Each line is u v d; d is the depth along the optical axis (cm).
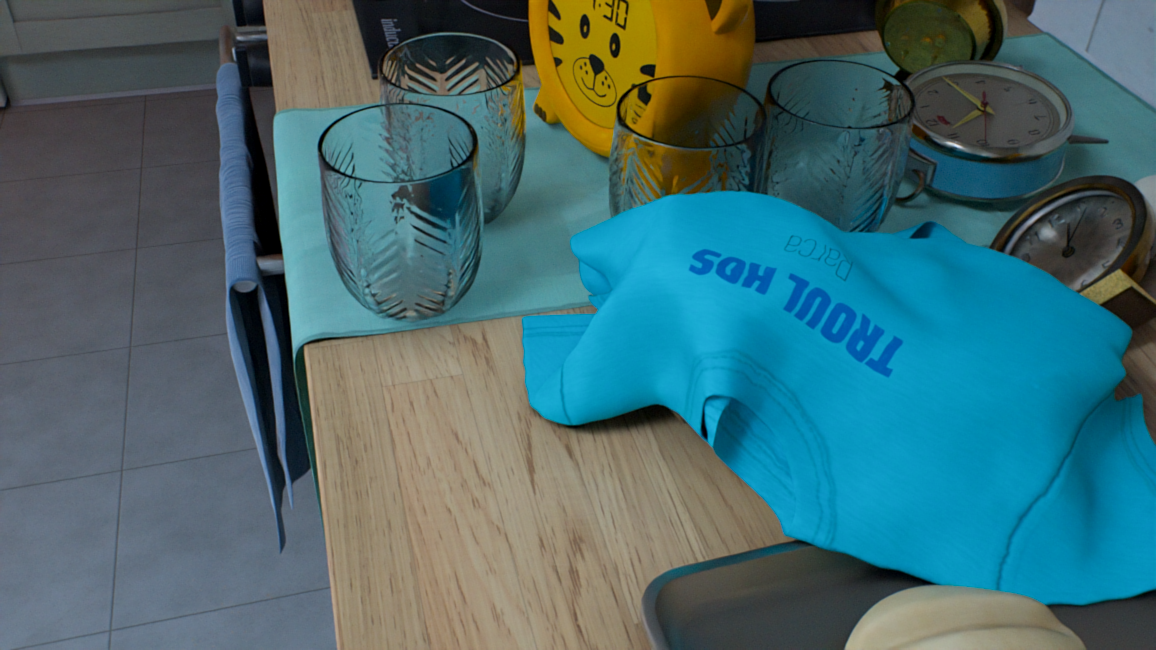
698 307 48.4
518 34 89.1
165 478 174.6
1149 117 81.7
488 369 59.4
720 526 51.5
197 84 269.1
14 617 154.7
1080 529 49.3
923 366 48.5
